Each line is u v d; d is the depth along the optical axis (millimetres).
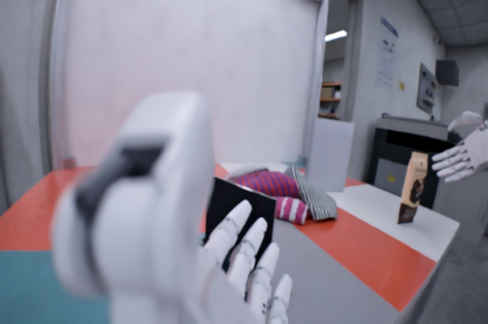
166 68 758
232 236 131
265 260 143
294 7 949
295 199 470
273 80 992
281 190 492
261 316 101
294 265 320
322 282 286
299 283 283
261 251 200
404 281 283
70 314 180
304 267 317
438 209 1203
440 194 1193
